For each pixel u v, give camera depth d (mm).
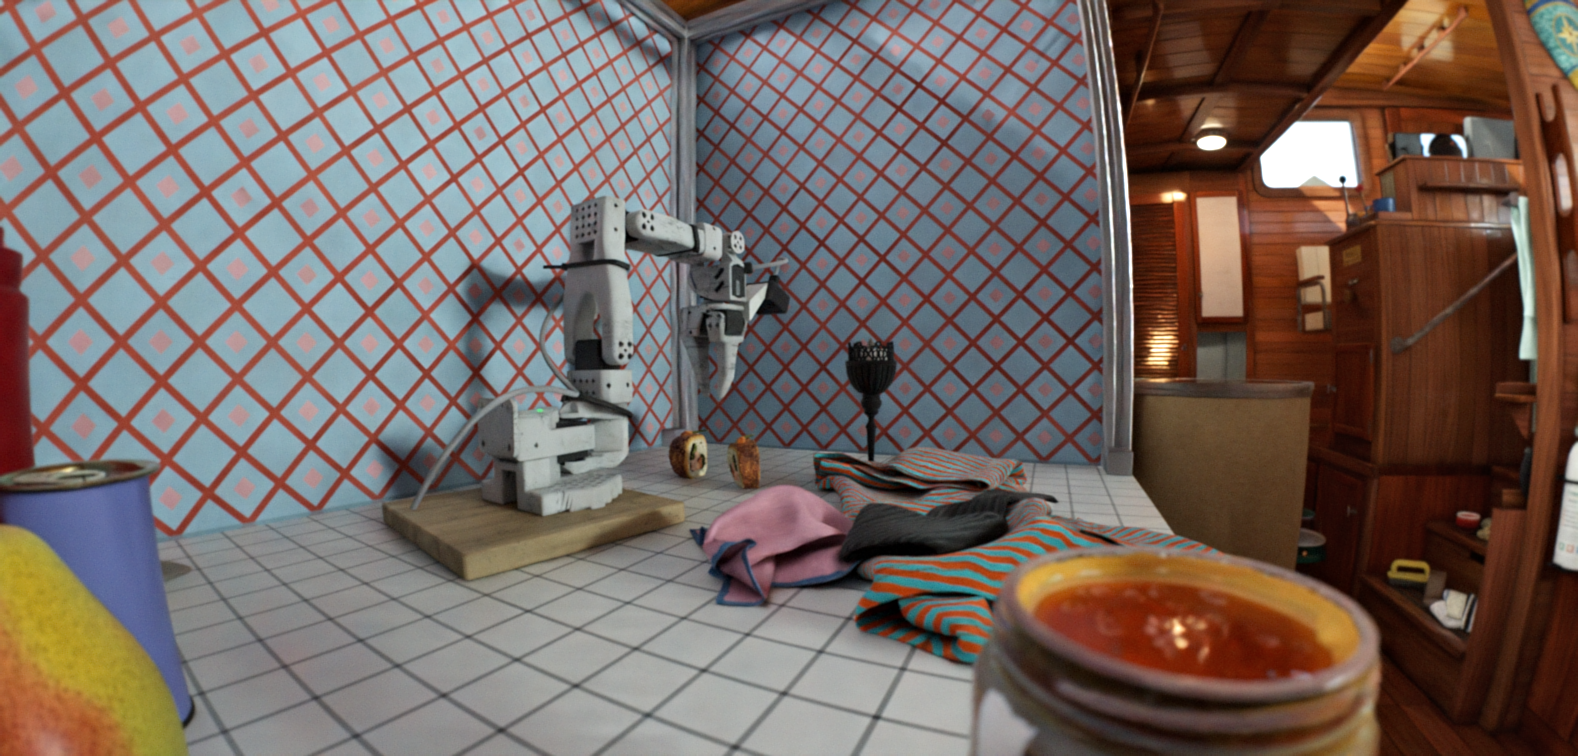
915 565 256
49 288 238
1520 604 772
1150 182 2946
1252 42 1542
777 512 340
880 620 253
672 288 861
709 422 873
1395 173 1472
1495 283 1251
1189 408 1292
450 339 538
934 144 692
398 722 165
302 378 409
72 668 68
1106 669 61
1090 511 427
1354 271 1657
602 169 725
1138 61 1733
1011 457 665
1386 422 1488
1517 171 1159
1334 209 2493
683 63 837
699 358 615
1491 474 1257
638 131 786
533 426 398
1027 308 649
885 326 735
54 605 72
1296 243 2616
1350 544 1591
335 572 296
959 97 673
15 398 116
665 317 853
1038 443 649
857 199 745
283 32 365
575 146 680
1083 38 587
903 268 720
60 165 234
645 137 800
